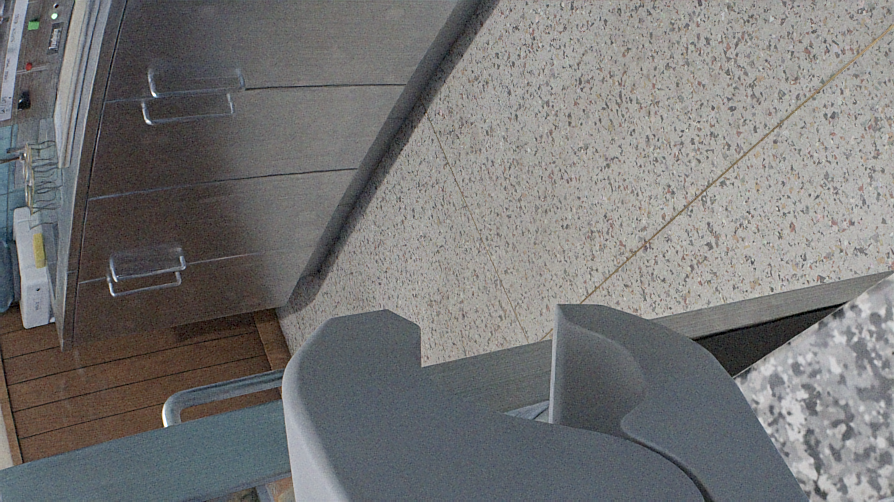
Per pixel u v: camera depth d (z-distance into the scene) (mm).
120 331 2282
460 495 115
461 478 119
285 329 3078
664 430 137
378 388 139
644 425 138
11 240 2450
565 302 1902
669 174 1612
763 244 1498
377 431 127
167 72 1468
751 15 1403
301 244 2394
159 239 1983
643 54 1589
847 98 1319
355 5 1590
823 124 1360
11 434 2310
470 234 2101
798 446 332
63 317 2022
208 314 2487
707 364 161
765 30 1392
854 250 1376
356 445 123
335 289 2701
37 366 2461
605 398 176
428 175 2181
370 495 113
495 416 135
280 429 527
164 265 2105
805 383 323
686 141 1565
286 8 1494
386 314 187
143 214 1850
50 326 2539
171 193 1840
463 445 127
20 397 2384
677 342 172
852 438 314
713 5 1452
